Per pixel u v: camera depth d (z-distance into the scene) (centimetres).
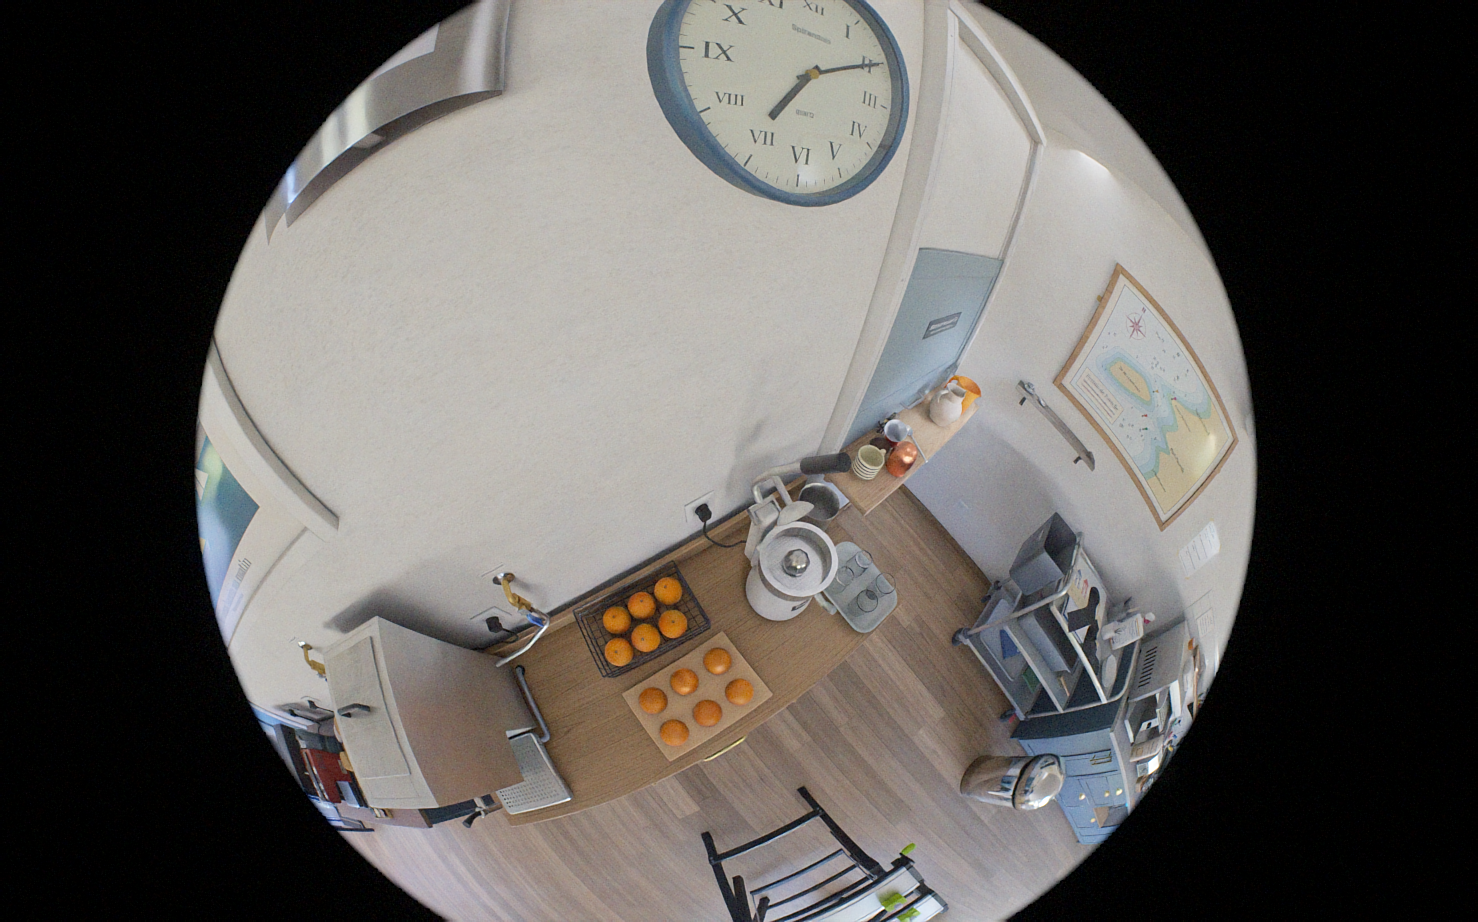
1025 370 106.9
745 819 97.7
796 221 37.5
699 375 50.6
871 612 84.4
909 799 95.5
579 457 47.6
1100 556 88.3
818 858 78.3
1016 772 64.5
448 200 14.3
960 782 94.7
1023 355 104.7
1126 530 71.4
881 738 122.3
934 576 178.1
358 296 13.3
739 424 67.2
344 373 16.1
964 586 172.8
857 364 73.7
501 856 53.6
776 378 63.0
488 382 30.3
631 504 64.8
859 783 107.2
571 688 68.7
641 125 18.9
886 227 46.4
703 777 112.7
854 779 109.1
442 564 41.9
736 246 36.5
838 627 82.5
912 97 22.7
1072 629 72.5
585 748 59.1
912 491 207.8
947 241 59.3
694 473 70.5
